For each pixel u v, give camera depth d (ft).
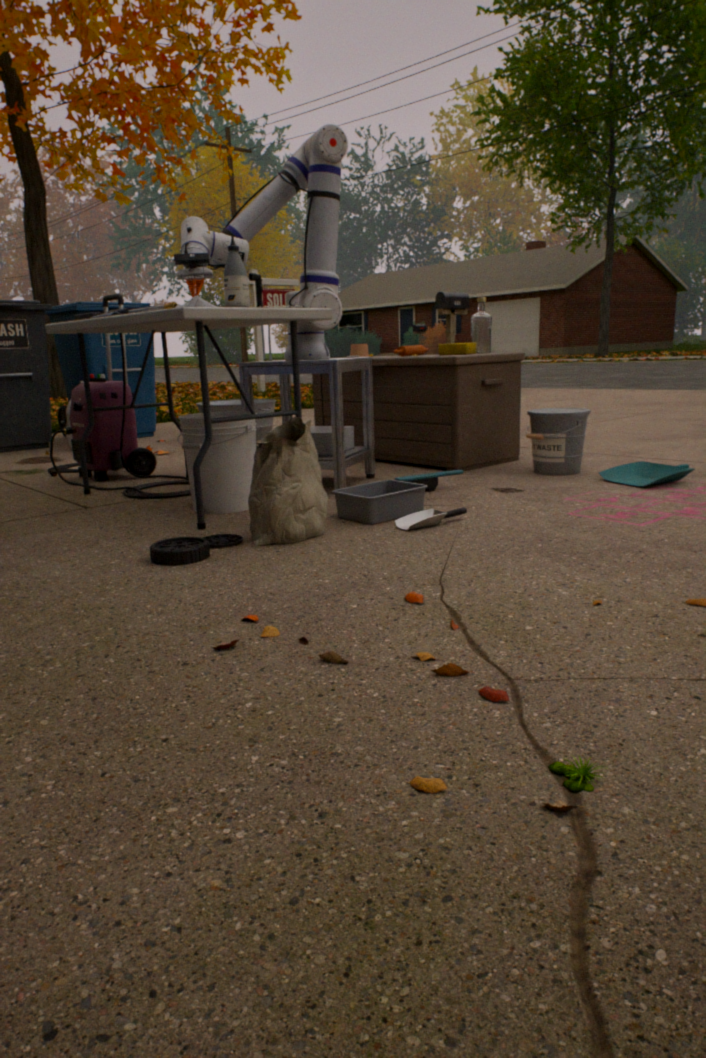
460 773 3.472
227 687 4.453
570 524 8.067
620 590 5.899
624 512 8.523
